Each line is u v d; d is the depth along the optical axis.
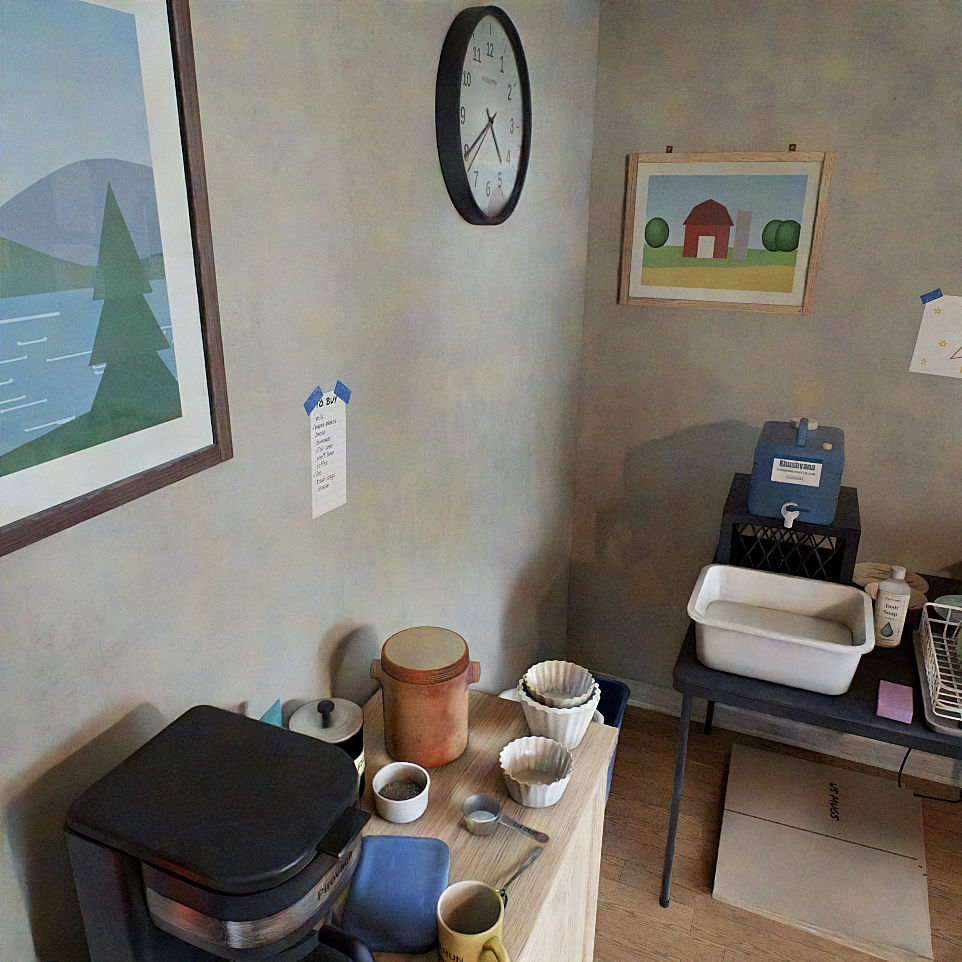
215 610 1.103
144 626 0.983
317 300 1.220
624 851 2.274
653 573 2.754
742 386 2.444
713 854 2.266
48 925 0.911
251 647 1.191
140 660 0.985
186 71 0.892
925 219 2.124
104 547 0.908
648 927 2.038
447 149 1.498
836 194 2.189
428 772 1.321
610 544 2.786
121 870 0.764
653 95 2.296
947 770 2.540
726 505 2.115
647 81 2.291
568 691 1.422
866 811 2.394
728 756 2.662
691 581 2.707
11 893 0.859
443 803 1.254
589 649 2.951
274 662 1.252
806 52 2.117
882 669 1.888
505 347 1.978
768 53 2.152
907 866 2.199
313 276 1.202
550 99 2.022
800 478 1.967
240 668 1.174
